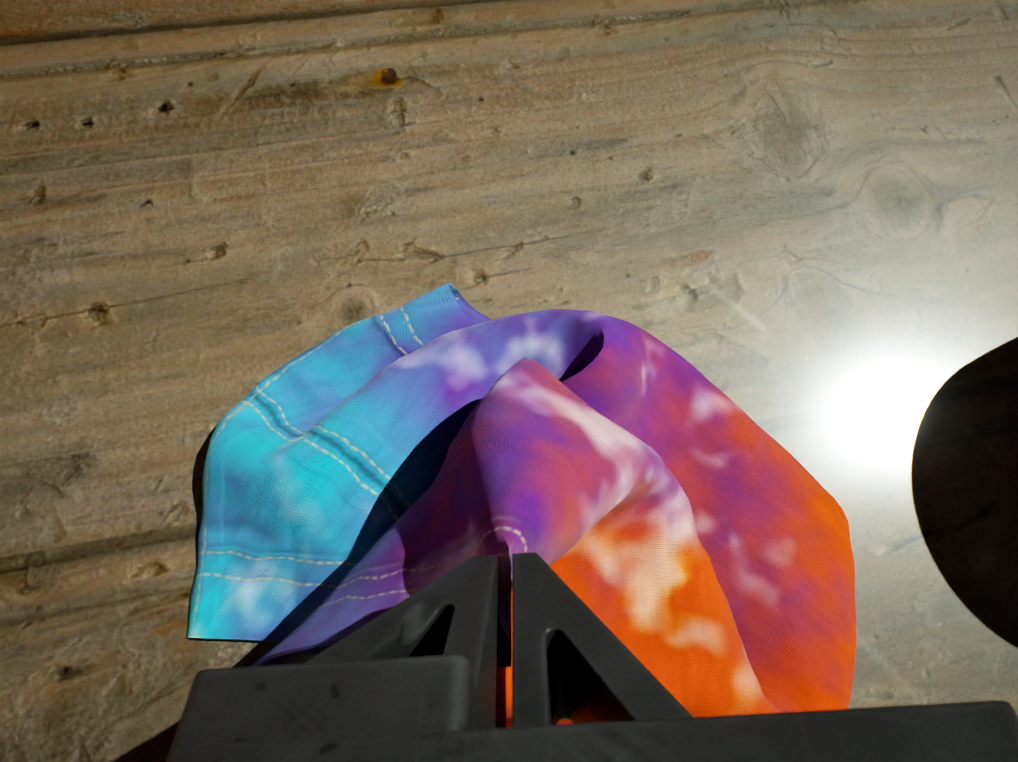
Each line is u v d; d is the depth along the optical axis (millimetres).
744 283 253
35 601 204
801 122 273
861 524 233
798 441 239
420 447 211
